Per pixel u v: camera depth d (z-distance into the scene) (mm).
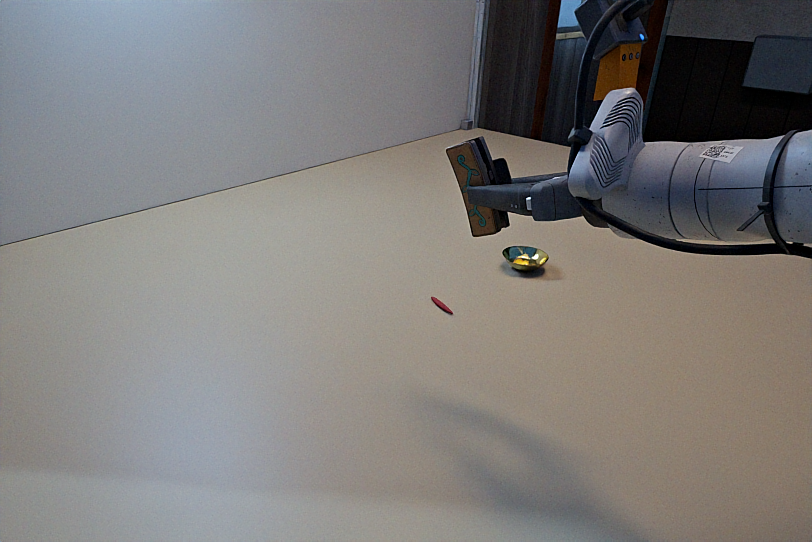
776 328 867
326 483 569
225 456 595
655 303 919
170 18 1104
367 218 1188
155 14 1081
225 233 1091
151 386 688
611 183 434
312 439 621
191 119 1195
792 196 358
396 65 1605
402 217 1201
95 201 1100
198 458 591
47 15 956
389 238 1102
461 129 1921
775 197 368
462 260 1029
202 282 918
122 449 599
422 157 1605
